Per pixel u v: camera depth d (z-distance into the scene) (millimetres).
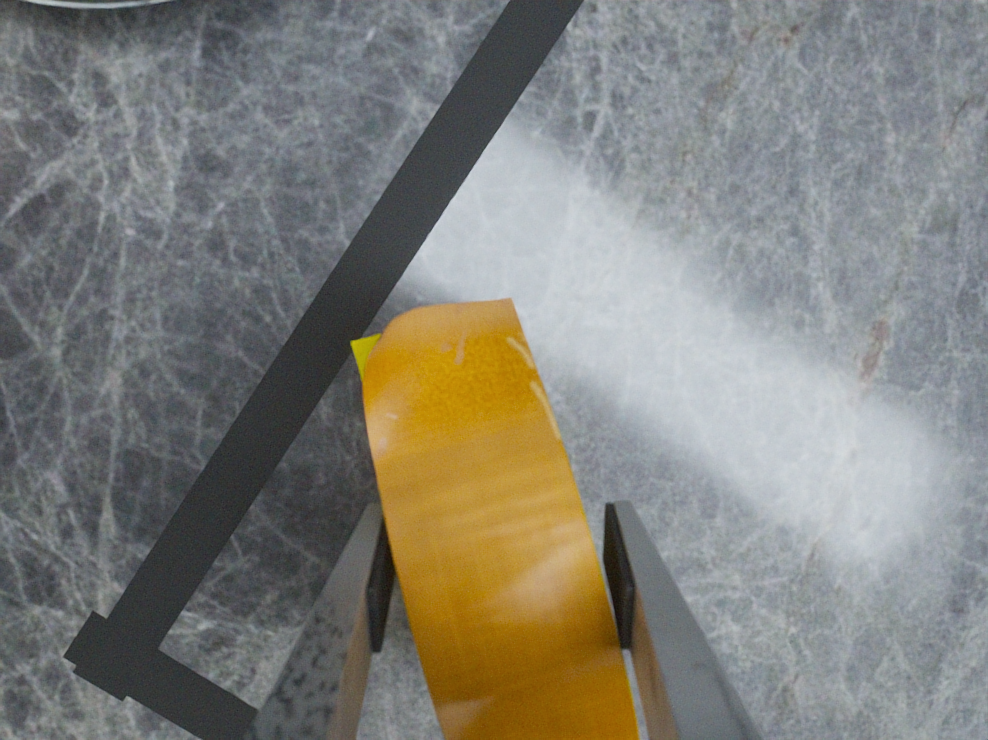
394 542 163
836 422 294
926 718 308
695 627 141
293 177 273
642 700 147
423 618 160
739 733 118
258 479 282
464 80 273
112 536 281
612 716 168
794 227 286
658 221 282
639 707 300
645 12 275
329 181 274
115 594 283
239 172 272
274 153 272
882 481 297
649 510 292
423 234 277
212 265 274
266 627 288
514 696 163
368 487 285
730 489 294
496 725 165
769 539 296
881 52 281
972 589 304
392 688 293
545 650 161
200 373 278
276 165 272
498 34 272
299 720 121
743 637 300
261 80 269
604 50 275
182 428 279
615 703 167
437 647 160
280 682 129
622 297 284
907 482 298
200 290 275
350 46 270
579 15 274
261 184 273
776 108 281
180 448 280
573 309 284
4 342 272
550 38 274
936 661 306
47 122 266
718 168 282
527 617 160
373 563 162
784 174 284
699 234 284
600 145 279
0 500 278
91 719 287
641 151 280
